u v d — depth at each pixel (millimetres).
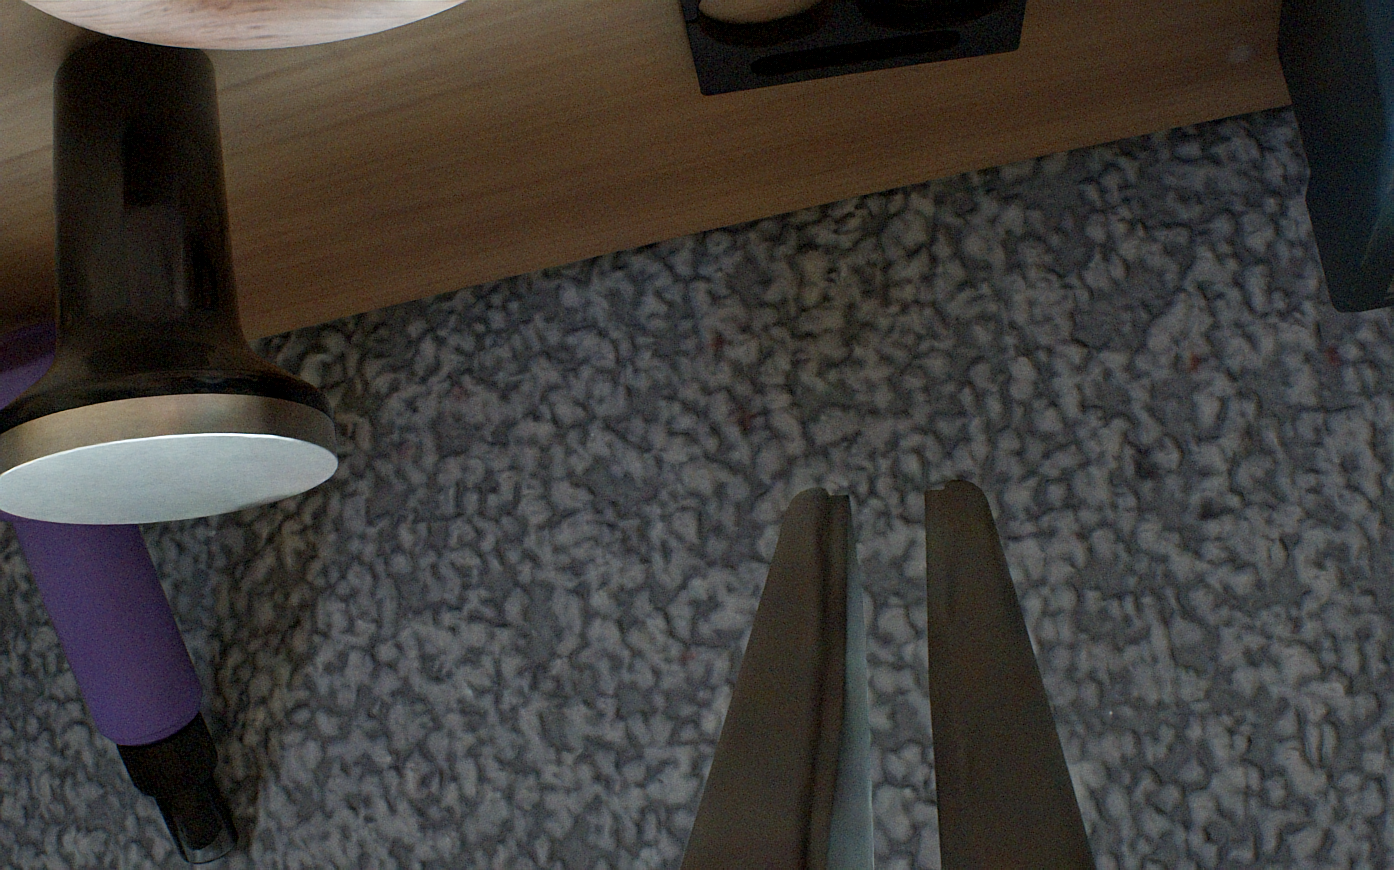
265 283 405
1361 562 372
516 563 431
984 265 413
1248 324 391
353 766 432
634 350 434
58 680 462
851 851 85
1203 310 394
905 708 396
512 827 416
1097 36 334
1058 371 402
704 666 411
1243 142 400
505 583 432
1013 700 79
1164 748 376
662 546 421
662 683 413
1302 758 365
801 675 82
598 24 306
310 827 431
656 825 406
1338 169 291
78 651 398
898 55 322
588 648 421
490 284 451
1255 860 365
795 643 83
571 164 365
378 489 448
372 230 384
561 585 426
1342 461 378
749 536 416
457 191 370
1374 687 366
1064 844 73
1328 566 373
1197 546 384
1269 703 372
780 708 81
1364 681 366
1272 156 397
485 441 441
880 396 413
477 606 431
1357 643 368
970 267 415
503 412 440
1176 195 403
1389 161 252
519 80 324
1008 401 404
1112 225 405
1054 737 78
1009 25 314
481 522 436
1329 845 360
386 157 348
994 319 410
